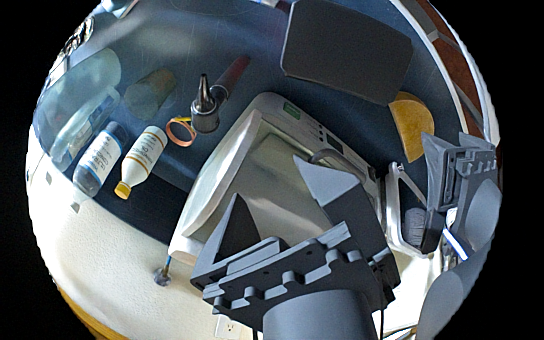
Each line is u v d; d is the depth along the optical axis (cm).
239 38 23.2
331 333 5.7
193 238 29.0
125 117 36.4
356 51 17.9
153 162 35.5
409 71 21.1
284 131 26.7
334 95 27.7
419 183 37.4
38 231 17.5
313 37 17.9
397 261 42.5
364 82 20.6
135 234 41.7
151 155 34.6
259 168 31.9
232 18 20.8
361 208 8.9
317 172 11.5
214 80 28.8
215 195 21.4
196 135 38.0
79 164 28.3
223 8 19.6
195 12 20.0
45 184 26.0
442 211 11.9
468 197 8.8
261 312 8.6
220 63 26.5
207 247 12.2
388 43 15.8
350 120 30.4
